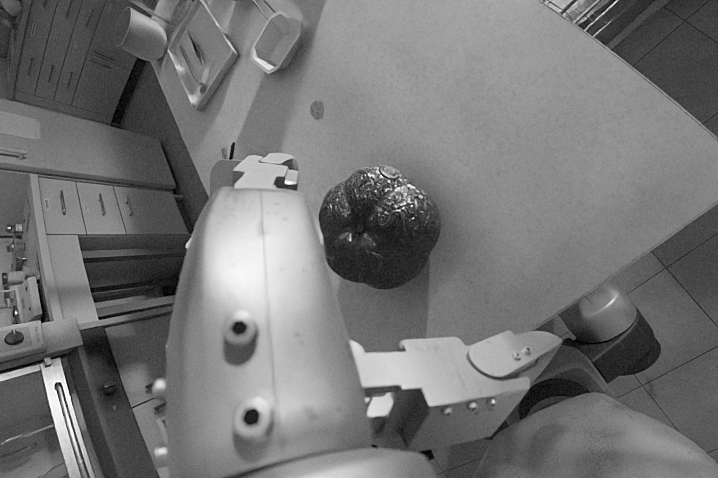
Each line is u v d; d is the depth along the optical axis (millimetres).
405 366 72
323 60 328
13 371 678
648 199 190
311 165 336
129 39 450
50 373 741
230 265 53
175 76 500
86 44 1949
